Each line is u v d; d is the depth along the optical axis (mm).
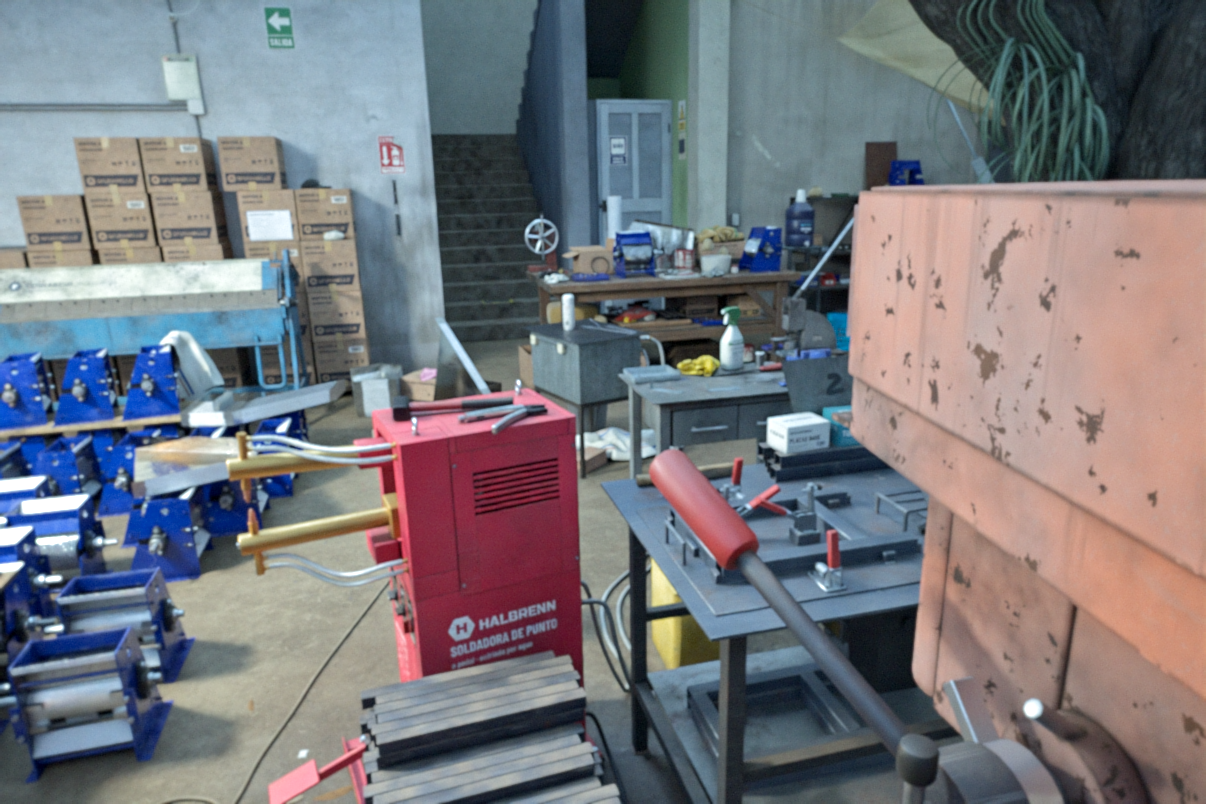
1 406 4250
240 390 5631
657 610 2197
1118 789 302
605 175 8574
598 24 9458
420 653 1925
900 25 5443
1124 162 3248
